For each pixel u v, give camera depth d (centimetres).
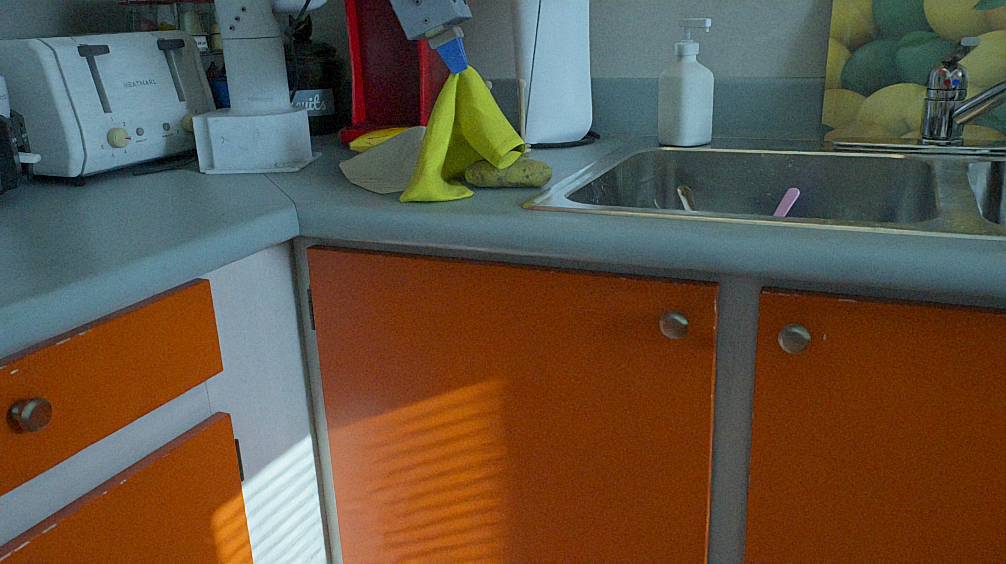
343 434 106.2
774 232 76.0
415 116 137.3
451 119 94.9
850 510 82.0
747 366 83.8
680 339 83.8
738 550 90.5
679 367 84.8
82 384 74.6
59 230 87.1
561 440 93.2
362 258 96.7
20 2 133.1
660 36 130.3
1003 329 71.6
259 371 99.3
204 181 109.7
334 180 106.9
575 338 88.6
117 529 79.7
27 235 85.6
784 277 74.0
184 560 88.2
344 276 98.6
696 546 90.2
